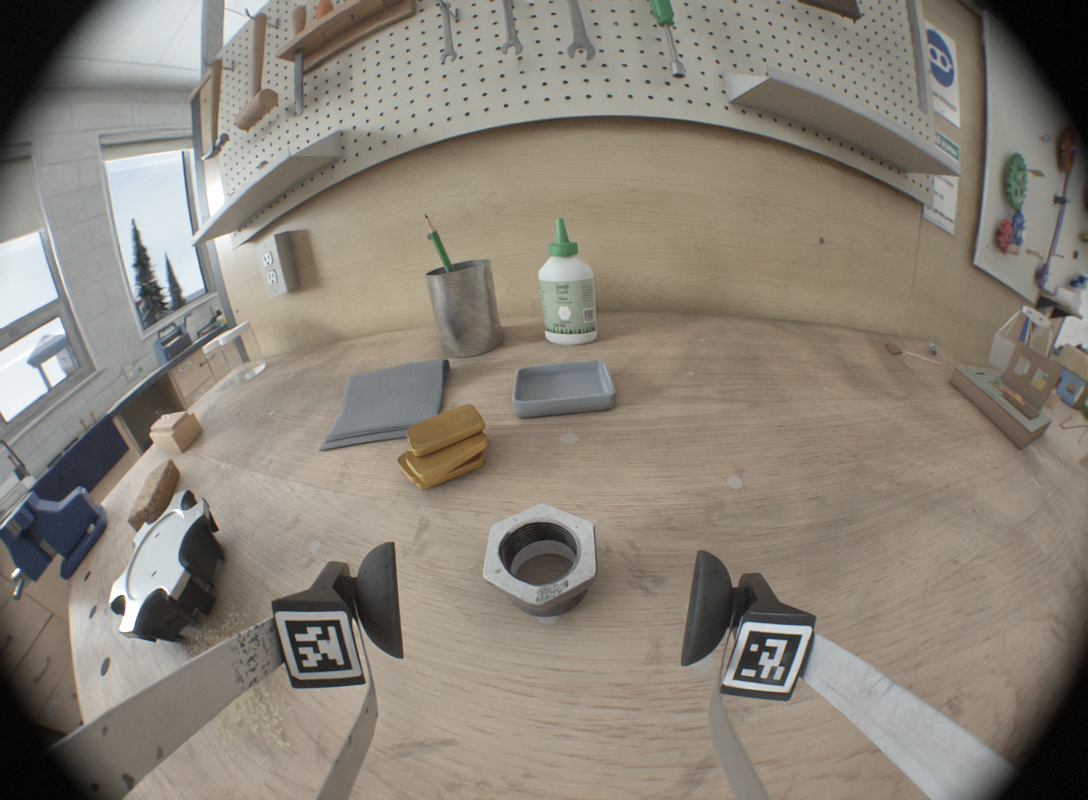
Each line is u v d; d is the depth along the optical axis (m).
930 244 0.213
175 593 0.071
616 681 0.096
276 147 0.282
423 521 0.182
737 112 0.225
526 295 0.455
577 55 0.218
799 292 0.372
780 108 0.183
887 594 0.076
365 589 0.069
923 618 0.050
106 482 0.375
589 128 0.304
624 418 0.245
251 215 0.350
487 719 0.085
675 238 0.376
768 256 0.356
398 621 0.091
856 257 0.303
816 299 0.369
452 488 0.204
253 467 0.235
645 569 0.142
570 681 0.099
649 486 0.187
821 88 0.108
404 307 0.486
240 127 0.200
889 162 0.164
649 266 0.405
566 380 0.295
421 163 0.349
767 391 0.250
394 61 0.220
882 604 0.074
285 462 0.239
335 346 0.504
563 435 0.237
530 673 0.104
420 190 0.374
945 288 0.237
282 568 0.145
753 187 0.304
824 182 0.257
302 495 0.203
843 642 0.071
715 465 0.192
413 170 0.355
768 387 0.255
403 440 0.252
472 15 0.178
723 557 0.137
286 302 0.497
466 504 0.192
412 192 0.376
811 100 0.131
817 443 0.186
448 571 0.152
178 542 0.101
